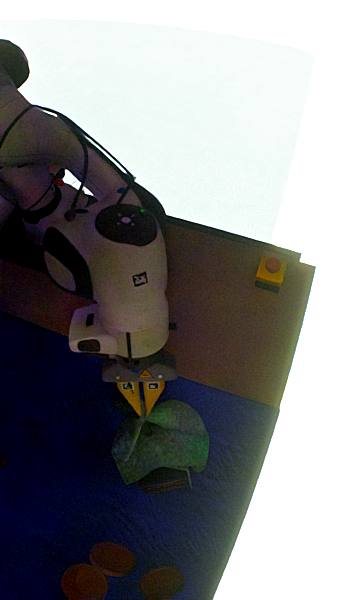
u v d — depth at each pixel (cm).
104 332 56.4
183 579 80.2
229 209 225.0
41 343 115.3
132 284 49.9
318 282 202.1
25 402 107.5
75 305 120.5
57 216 121.5
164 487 87.7
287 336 113.1
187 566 86.7
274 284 116.1
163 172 239.6
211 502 93.9
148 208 60.1
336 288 200.1
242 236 129.2
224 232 130.2
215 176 236.5
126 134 256.8
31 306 120.9
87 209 58.0
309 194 228.1
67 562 87.7
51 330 117.0
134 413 81.5
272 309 117.1
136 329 54.3
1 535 90.7
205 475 97.1
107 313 54.7
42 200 114.5
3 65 65.5
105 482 97.2
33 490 96.4
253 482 95.6
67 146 61.5
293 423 171.3
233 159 242.4
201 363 110.8
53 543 90.0
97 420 104.7
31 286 124.1
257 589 139.2
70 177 241.7
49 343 115.2
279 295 119.0
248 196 228.7
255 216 222.1
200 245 128.0
